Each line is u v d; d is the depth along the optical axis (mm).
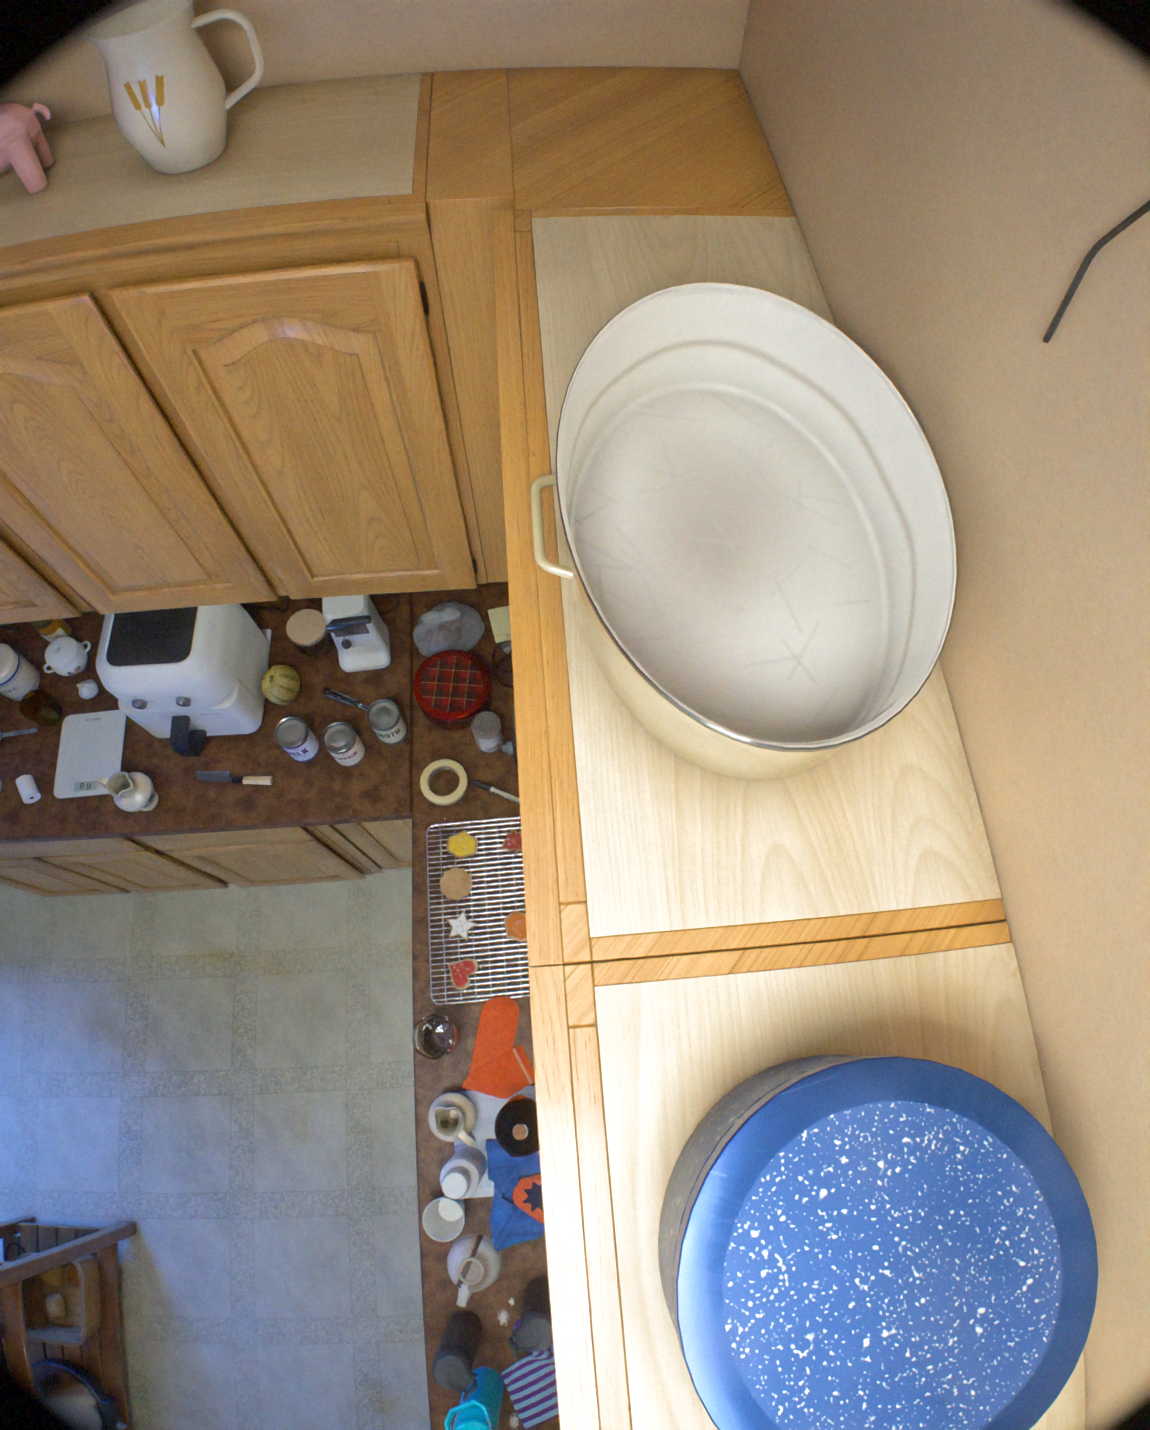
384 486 1156
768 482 628
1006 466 469
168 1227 2166
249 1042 2391
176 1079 2335
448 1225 1422
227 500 1175
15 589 1301
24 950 2459
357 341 909
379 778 1792
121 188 775
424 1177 1480
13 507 1089
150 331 843
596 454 633
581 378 546
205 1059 2364
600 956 485
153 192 770
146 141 725
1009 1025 475
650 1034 468
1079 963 428
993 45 402
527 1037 1590
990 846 522
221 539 1232
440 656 1836
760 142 827
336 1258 2164
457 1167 1332
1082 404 391
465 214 782
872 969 487
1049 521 433
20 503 1085
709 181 791
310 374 940
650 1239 425
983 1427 312
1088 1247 345
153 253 759
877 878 509
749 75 861
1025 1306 335
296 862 2176
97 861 2021
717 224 761
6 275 740
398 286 835
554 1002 473
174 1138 2268
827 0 614
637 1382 394
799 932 494
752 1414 317
